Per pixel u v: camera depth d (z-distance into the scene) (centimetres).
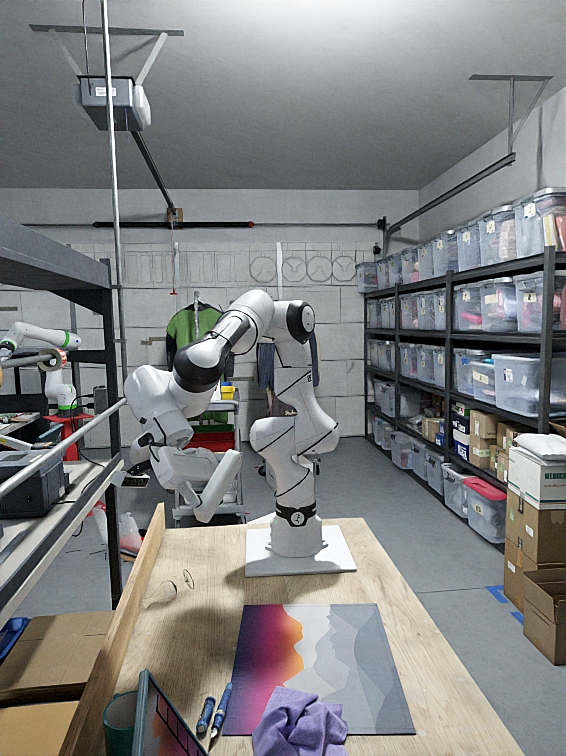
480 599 271.0
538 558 242.0
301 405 142.4
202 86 345.8
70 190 592.7
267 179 572.6
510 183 431.6
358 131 434.0
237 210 614.3
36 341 606.0
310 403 143.6
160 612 120.5
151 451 92.4
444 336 397.3
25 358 168.5
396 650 104.7
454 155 503.4
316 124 416.6
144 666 101.5
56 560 327.4
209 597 126.6
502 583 286.8
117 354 613.3
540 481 237.4
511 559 266.0
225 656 104.0
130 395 104.0
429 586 285.3
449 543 339.4
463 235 367.1
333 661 101.4
